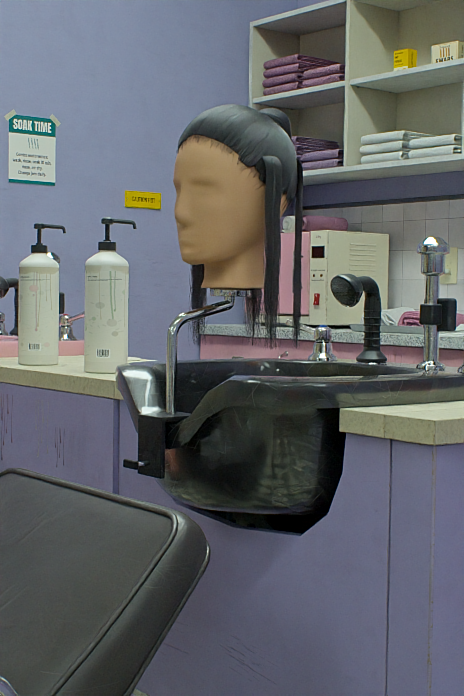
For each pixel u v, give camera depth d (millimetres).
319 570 1606
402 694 1486
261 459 1597
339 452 1611
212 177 1641
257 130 1667
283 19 4385
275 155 1672
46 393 2172
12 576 1464
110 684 1297
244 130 1654
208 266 1717
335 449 1608
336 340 3811
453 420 1442
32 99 3962
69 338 2780
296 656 1646
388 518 1502
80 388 2075
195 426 1601
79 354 2756
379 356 1966
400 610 1487
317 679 1612
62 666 1285
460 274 4030
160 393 1854
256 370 2004
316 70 4235
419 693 1463
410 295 4214
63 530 1482
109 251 2166
